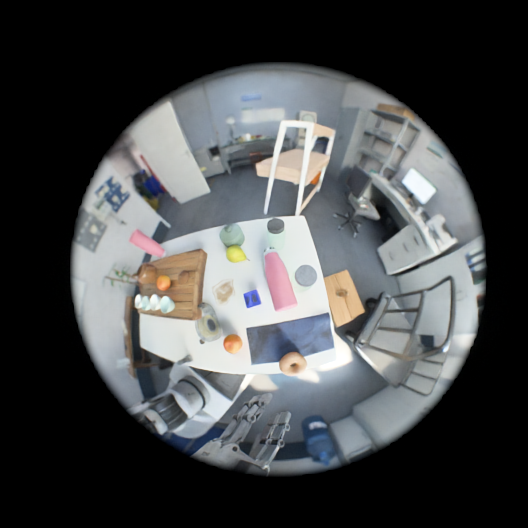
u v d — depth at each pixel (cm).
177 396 16.2
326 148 207.6
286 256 40.7
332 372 75.8
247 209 155.6
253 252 41.5
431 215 54.3
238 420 6.6
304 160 62.5
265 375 77.3
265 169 85.7
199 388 26.3
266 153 225.7
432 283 53.1
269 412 58.3
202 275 36.6
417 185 52.2
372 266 117.9
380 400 41.2
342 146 129.7
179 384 22.6
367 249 127.6
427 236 47.8
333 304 60.8
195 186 161.4
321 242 130.5
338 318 57.5
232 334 28.6
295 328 31.2
